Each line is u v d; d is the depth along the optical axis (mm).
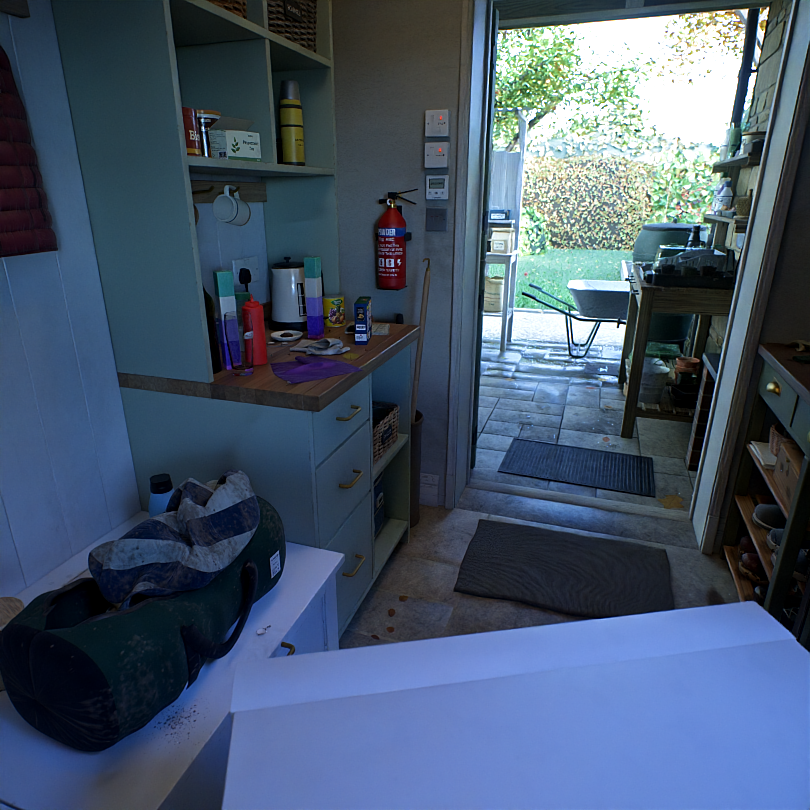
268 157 1580
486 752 505
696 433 2875
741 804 462
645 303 3070
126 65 1208
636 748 509
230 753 504
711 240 3880
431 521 2493
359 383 1634
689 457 2942
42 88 1221
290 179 1988
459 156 2082
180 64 1575
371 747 510
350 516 1690
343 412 1549
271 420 1389
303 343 1767
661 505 2619
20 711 926
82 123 1290
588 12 3406
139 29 1172
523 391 4142
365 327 1752
